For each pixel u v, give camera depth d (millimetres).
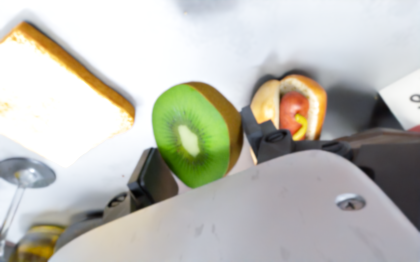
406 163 81
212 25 206
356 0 201
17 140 254
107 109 237
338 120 293
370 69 248
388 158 86
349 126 301
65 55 207
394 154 86
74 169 316
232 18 204
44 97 222
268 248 52
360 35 222
